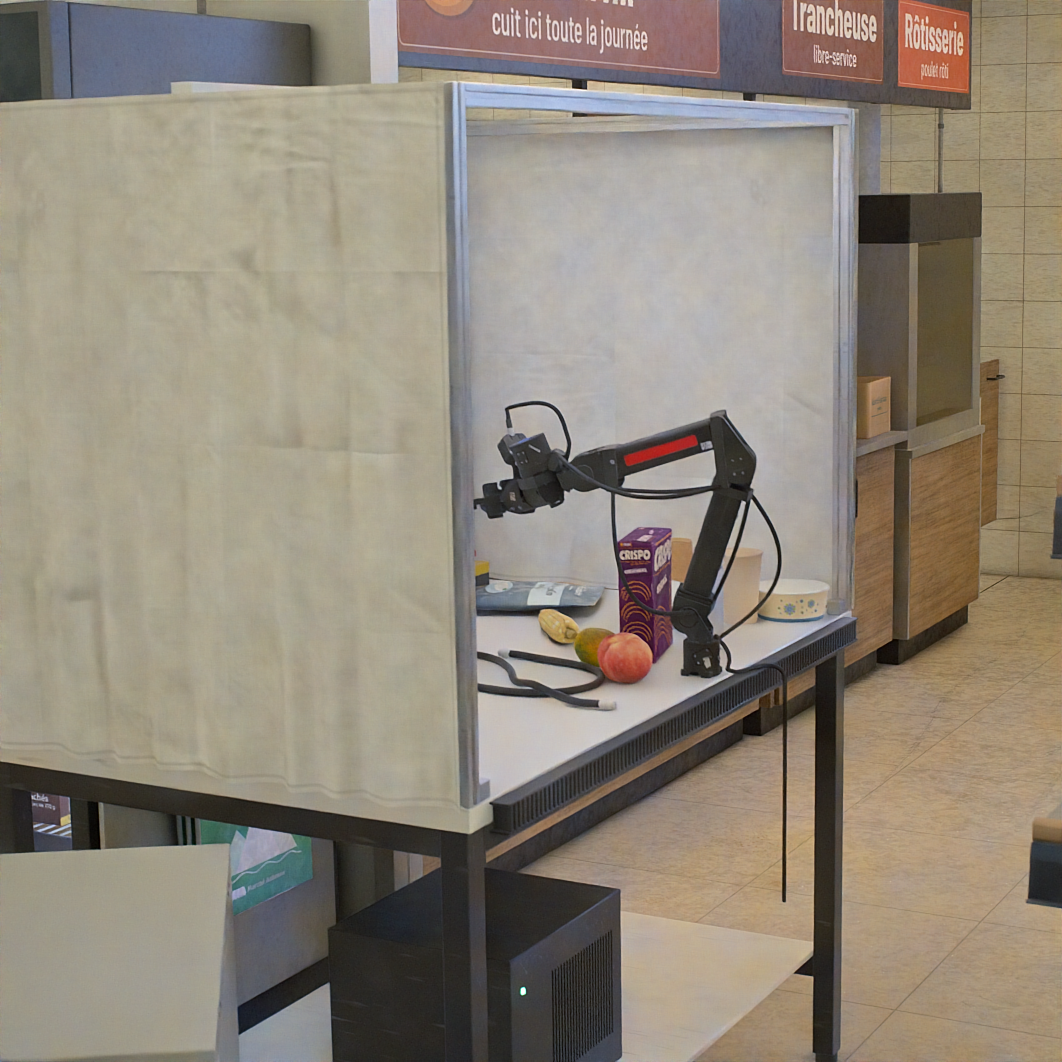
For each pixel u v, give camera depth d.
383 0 4.225
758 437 4.084
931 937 4.837
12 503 3.067
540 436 3.485
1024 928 4.881
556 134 4.219
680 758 6.201
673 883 5.251
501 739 3.138
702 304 4.117
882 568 7.351
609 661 3.440
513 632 3.888
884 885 5.203
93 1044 2.176
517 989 3.276
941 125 7.979
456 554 2.746
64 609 3.037
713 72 5.915
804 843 5.548
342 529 2.794
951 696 7.094
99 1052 2.155
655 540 3.595
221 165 2.805
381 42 4.229
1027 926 4.894
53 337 2.974
